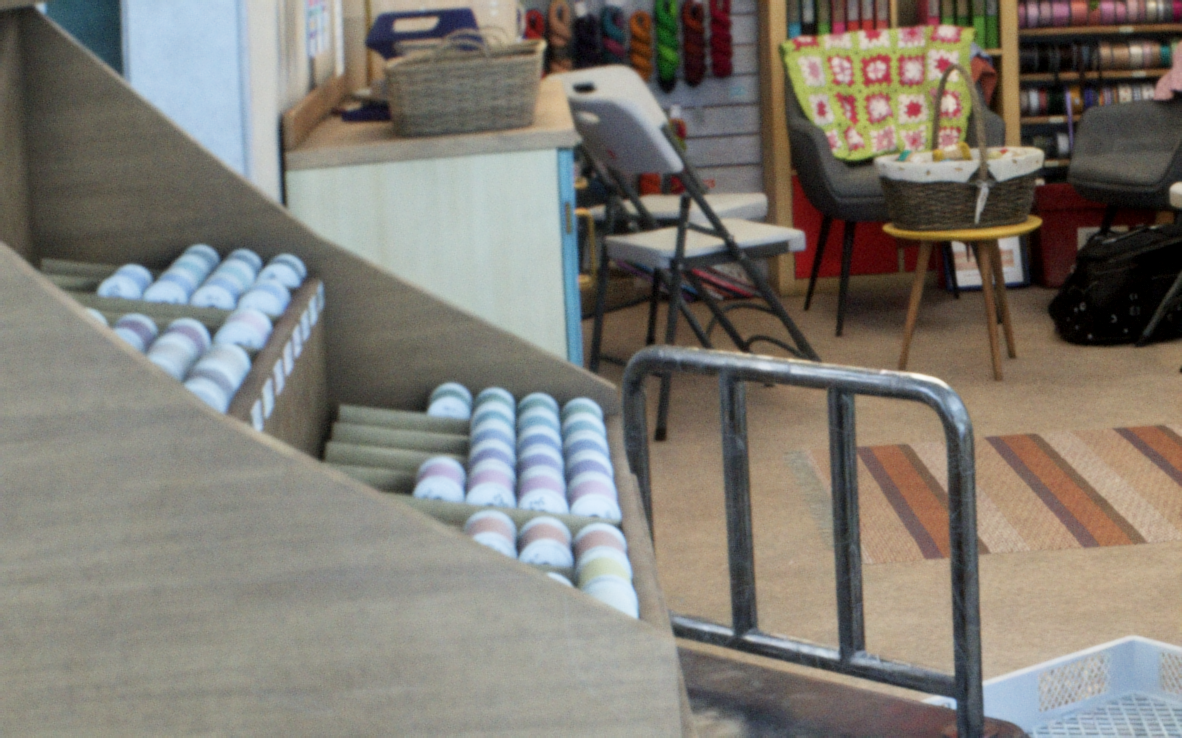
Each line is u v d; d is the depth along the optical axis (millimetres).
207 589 1134
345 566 1148
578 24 7752
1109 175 7190
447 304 1788
